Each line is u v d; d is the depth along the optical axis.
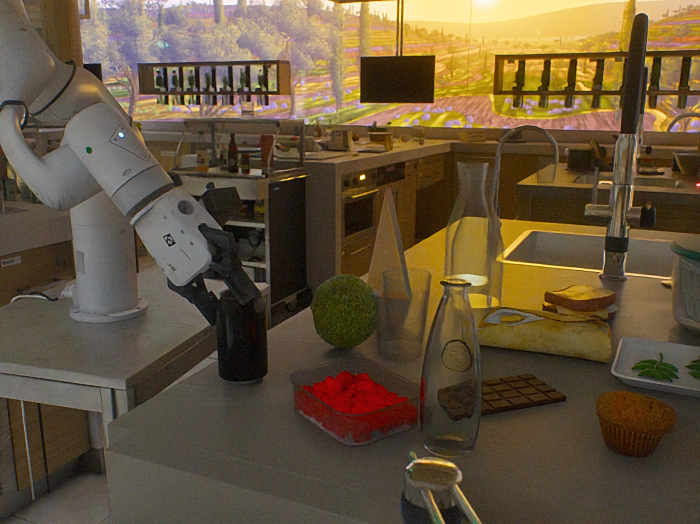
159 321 1.066
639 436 0.678
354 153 4.611
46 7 5.552
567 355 0.959
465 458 0.688
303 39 6.889
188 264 0.829
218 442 0.718
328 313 0.946
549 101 6.027
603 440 0.727
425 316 1.148
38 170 0.832
